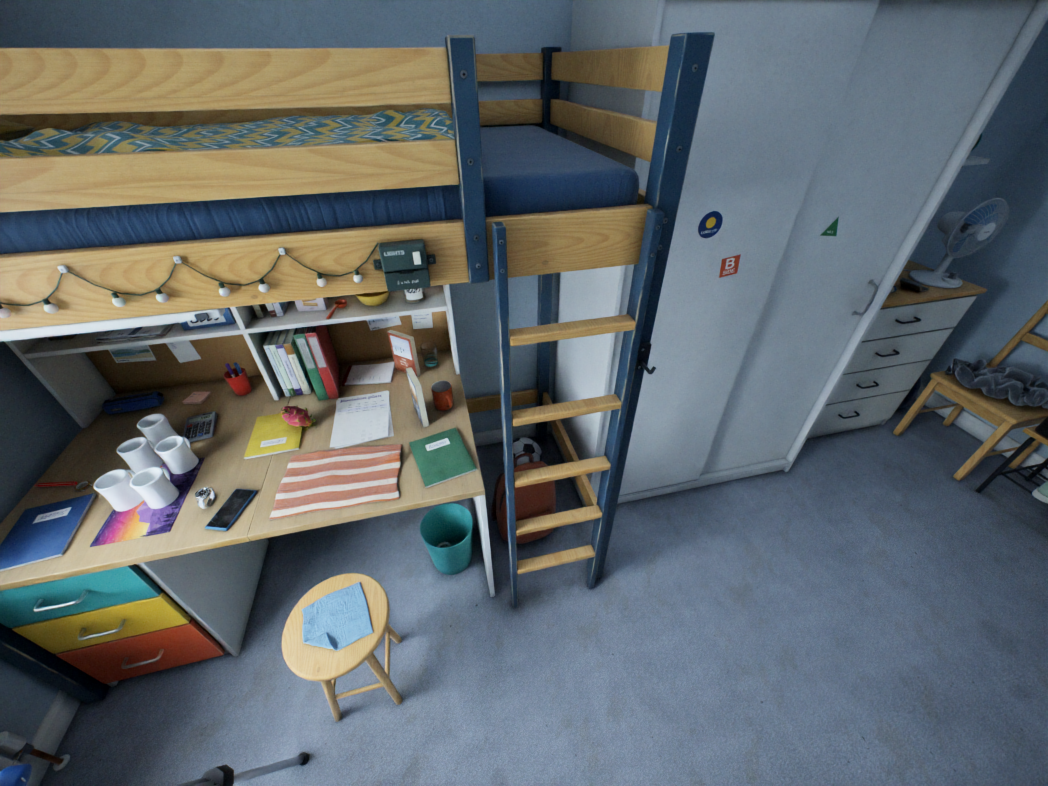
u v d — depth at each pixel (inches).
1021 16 48.76
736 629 68.61
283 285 33.91
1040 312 86.81
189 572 58.05
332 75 27.01
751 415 81.62
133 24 49.59
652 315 43.52
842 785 54.06
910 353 89.79
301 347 63.69
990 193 92.46
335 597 54.77
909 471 94.03
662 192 36.02
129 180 27.87
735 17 41.49
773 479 92.71
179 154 27.65
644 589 73.90
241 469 58.30
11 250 29.67
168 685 63.73
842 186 56.42
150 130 43.68
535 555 79.23
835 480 92.29
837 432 103.81
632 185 36.76
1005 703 60.70
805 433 87.34
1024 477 85.37
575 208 36.71
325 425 65.13
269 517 52.05
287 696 62.30
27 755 54.78
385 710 60.74
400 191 33.13
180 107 26.33
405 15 54.23
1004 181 91.07
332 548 81.03
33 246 29.80
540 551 79.86
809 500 88.24
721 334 65.86
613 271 56.64
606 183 36.17
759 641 67.18
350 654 49.62
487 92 60.96
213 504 53.73
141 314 32.85
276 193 30.10
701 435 80.08
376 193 32.82
